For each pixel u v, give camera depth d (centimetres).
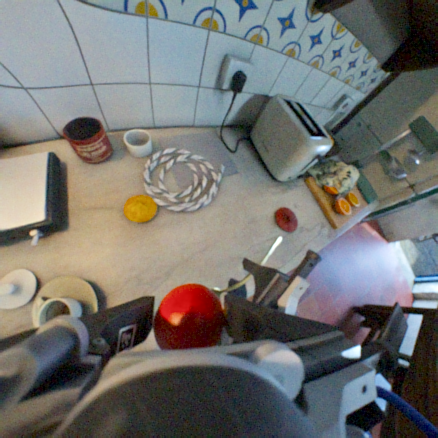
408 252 249.9
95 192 33.2
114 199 34.2
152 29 24.4
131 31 23.2
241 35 31.4
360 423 6.4
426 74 49.5
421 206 181.1
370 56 47.2
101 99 32.2
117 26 21.5
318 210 57.8
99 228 30.8
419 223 186.9
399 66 48.7
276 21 30.2
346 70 51.4
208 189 44.4
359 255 189.8
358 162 77.9
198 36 28.8
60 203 29.4
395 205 195.1
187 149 47.2
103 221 31.6
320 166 67.2
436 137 46.5
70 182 31.8
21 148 29.6
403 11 35.7
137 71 30.5
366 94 71.9
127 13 20.6
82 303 24.1
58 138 35.1
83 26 19.5
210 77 39.0
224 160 50.7
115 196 34.6
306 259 11.5
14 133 27.2
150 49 27.6
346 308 149.2
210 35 29.3
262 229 45.3
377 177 80.3
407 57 45.8
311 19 31.3
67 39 19.9
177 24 25.2
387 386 7.9
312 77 50.5
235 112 54.3
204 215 40.7
